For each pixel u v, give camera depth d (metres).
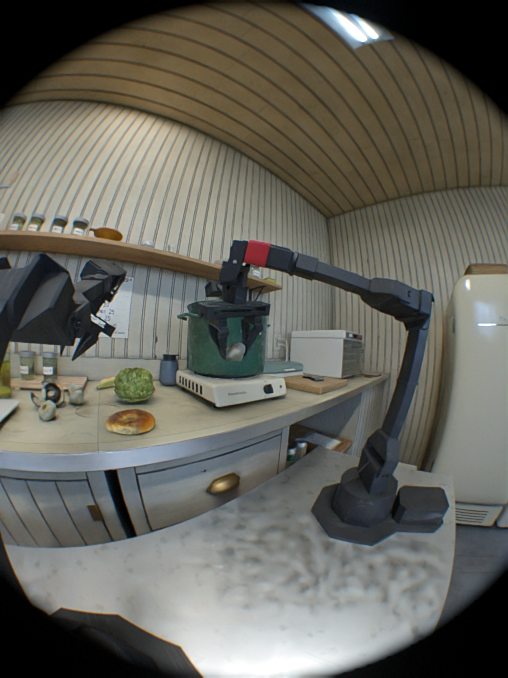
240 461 0.471
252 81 0.491
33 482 0.155
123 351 0.791
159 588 0.112
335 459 0.524
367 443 0.342
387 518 0.236
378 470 0.255
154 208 0.829
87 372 0.666
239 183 1.177
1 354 0.060
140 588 0.100
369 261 1.664
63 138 0.360
